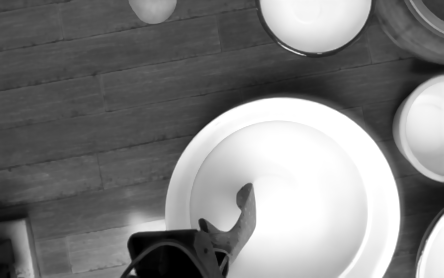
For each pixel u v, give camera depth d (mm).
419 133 622
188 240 373
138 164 625
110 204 625
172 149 625
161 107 625
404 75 625
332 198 605
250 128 568
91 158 625
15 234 607
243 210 537
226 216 619
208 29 625
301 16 623
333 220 600
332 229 597
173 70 625
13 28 625
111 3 625
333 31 616
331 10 623
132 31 625
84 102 625
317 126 531
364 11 581
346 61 625
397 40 579
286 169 623
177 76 625
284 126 573
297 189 623
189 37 625
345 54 625
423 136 622
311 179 620
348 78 625
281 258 608
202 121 625
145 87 625
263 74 625
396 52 625
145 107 625
